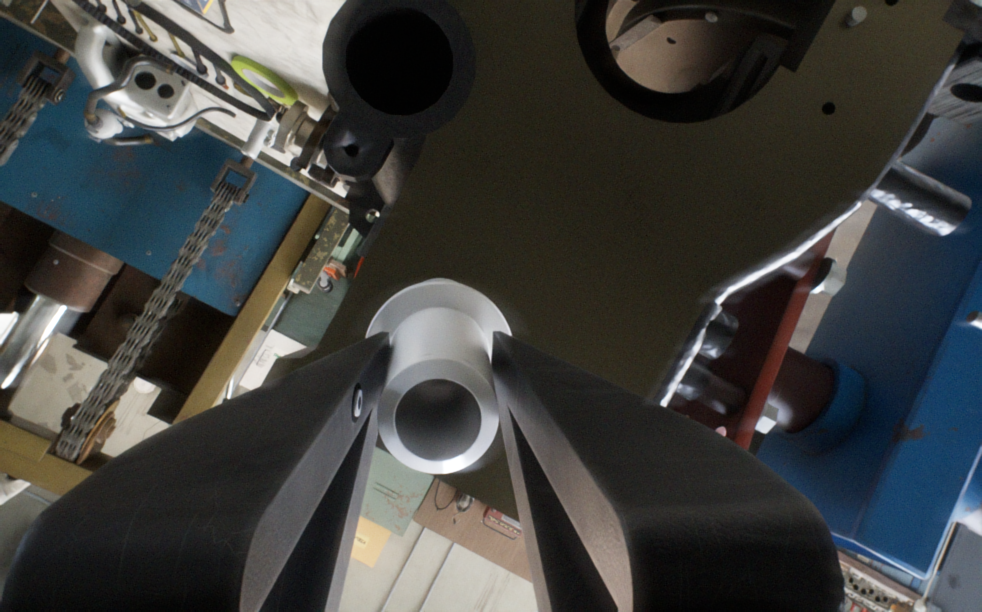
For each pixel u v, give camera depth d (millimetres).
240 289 2316
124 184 2253
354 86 346
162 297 2189
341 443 106
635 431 93
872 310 566
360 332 311
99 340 2348
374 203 693
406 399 135
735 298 540
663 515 73
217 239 2305
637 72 651
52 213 2209
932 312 502
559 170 317
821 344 607
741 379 464
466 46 314
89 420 2144
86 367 4455
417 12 315
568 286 317
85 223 2227
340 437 105
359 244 4736
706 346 330
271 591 106
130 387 4480
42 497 4375
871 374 527
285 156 1916
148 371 2376
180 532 70
